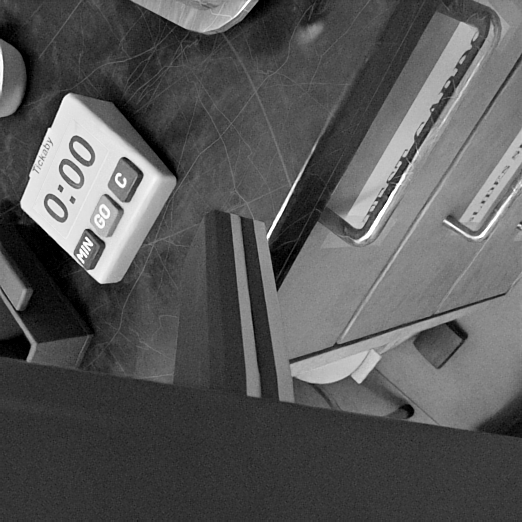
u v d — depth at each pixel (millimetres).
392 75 210
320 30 203
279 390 96
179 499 65
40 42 322
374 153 305
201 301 113
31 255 332
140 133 269
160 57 258
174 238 257
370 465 79
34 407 65
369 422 84
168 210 259
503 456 90
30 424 64
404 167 268
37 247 333
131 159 249
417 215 419
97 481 63
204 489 67
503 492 85
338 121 204
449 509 79
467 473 85
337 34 199
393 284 468
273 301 113
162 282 264
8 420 63
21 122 339
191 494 66
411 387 1098
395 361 1117
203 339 105
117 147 251
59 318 297
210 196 242
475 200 480
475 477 85
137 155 248
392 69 207
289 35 212
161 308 265
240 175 230
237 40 228
